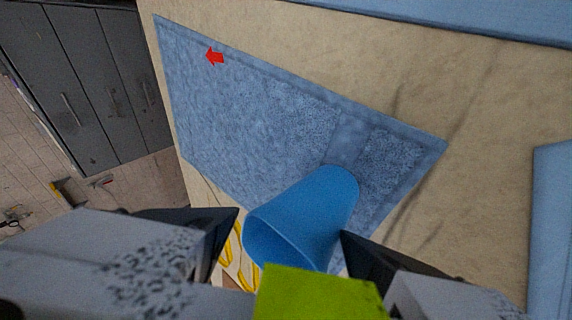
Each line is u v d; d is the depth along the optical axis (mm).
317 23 152
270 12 170
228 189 352
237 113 246
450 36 114
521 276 147
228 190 354
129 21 1029
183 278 58
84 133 1080
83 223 60
